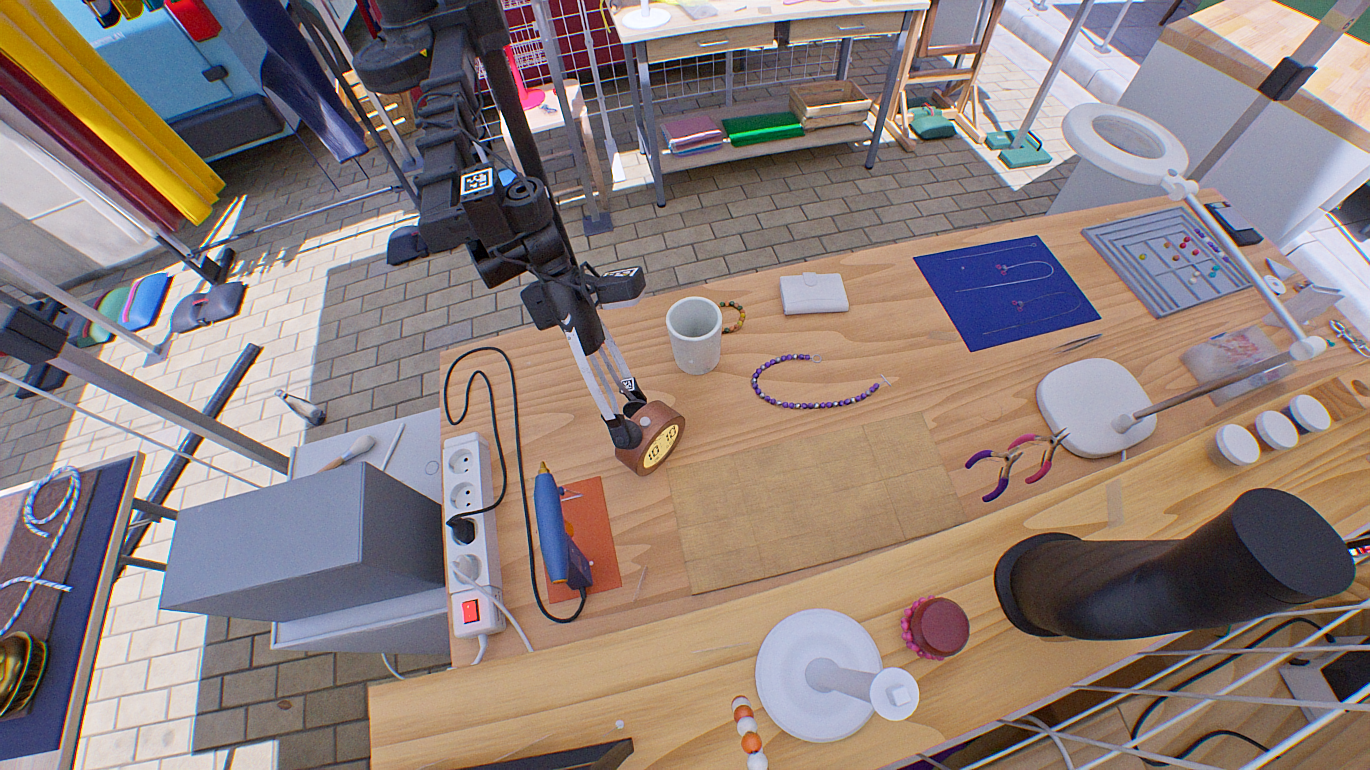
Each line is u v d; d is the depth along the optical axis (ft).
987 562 1.418
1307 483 1.463
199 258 6.876
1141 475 1.520
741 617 1.381
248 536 1.801
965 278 2.795
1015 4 9.534
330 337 5.897
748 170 7.089
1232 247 1.492
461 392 2.542
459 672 1.316
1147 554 0.989
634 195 6.895
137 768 3.515
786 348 2.600
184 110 6.078
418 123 1.642
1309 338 1.327
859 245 6.277
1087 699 2.827
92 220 5.696
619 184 7.036
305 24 4.231
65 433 5.346
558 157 7.463
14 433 5.385
